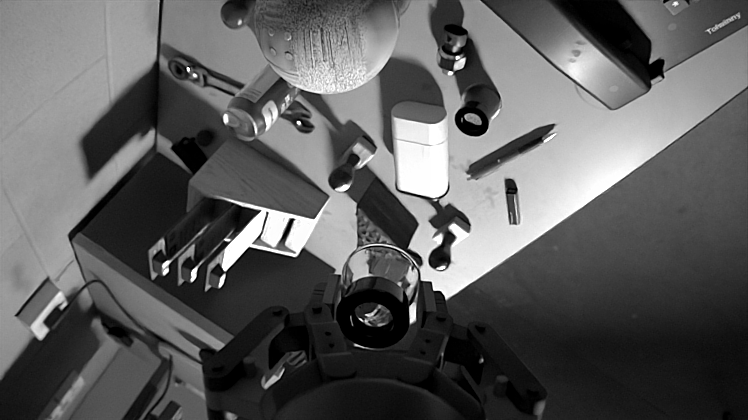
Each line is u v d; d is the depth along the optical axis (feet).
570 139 1.738
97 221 2.670
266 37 1.427
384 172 2.291
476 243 2.389
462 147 1.985
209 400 0.600
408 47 1.742
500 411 0.601
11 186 1.833
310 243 3.049
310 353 0.703
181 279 2.454
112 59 2.021
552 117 1.704
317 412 0.442
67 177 2.239
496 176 2.021
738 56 1.258
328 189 2.566
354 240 2.818
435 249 2.240
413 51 1.746
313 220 2.509
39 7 1.412
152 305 2.745
